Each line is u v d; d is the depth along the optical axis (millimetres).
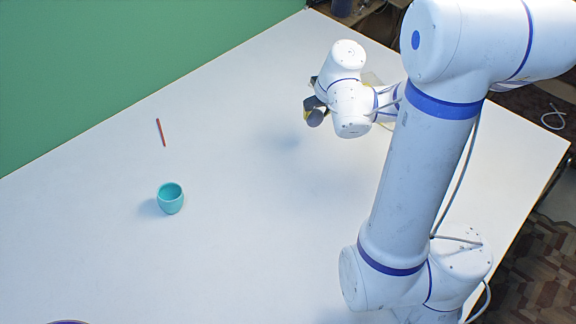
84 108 1572
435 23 679
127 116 1696
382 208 958
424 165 841
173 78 1839
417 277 1071
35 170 1495
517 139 1828
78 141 1594
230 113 1762
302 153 1663
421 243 992
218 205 1477
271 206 1496
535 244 2610
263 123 1744
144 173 1532
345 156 1674
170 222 1418
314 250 1404
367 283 1060
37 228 1359
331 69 1307
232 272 1329
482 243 1123
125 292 1258
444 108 762
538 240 2631
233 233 1415
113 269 1299
